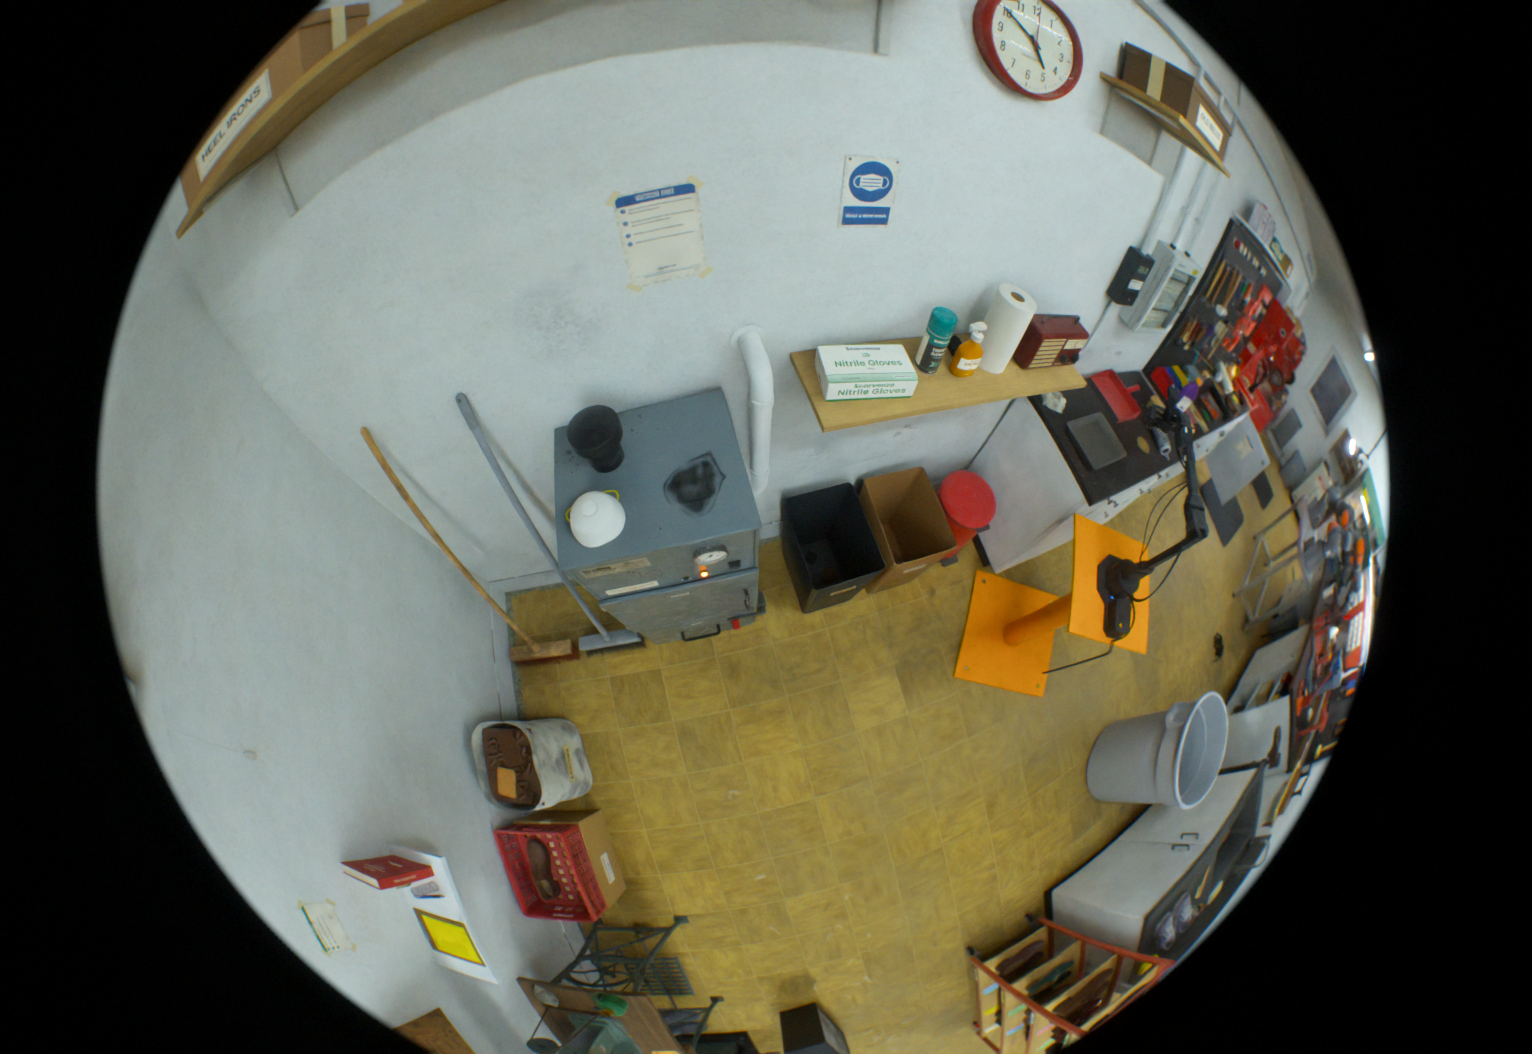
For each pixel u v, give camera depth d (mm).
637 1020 418
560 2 239
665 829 1377
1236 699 1104
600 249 676
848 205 696
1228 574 1684
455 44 229
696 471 941
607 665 1737
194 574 252
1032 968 581
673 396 1079
